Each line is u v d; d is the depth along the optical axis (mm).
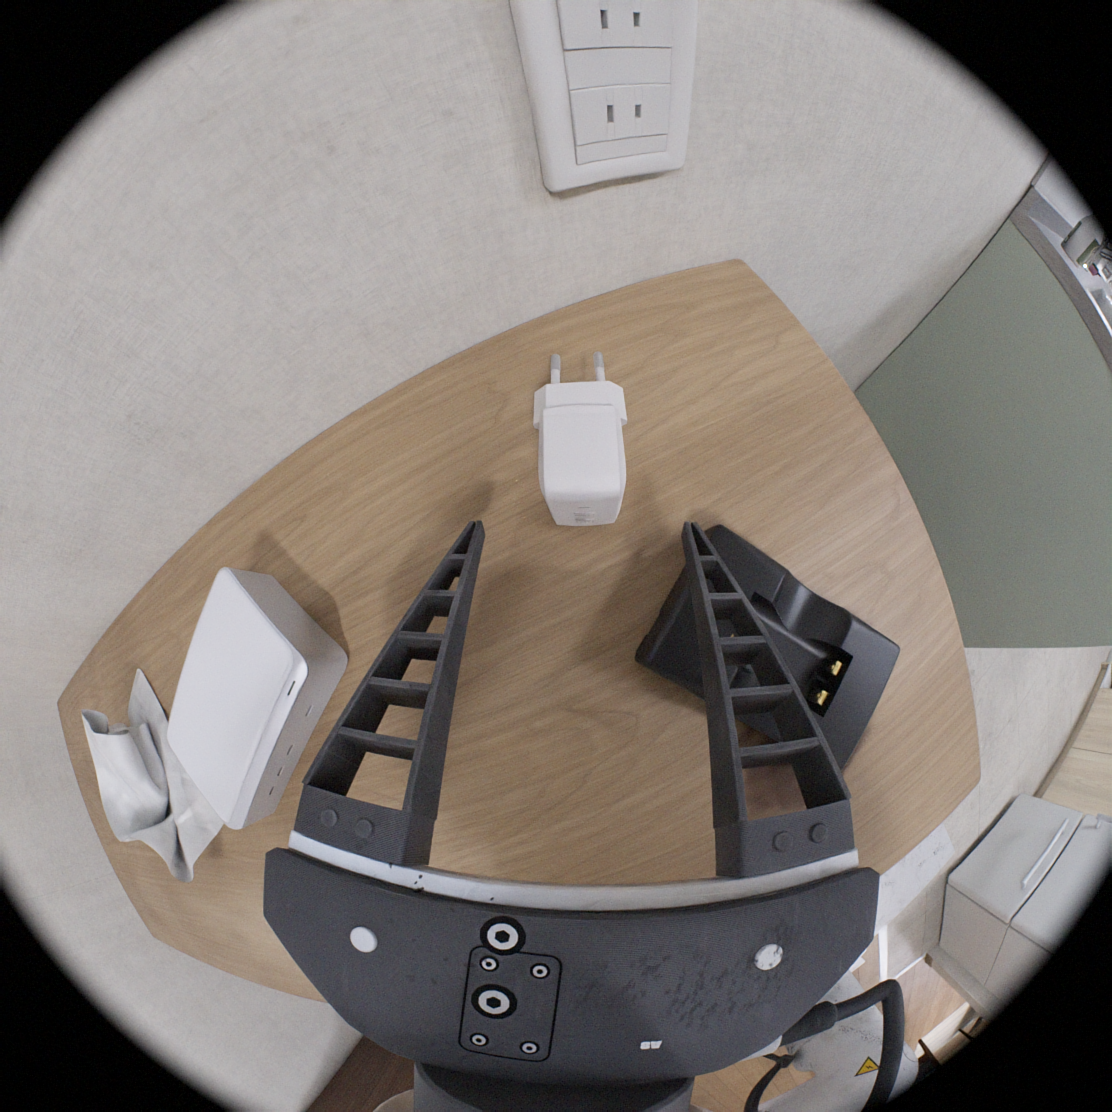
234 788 138
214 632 151
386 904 51
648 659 146
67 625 169
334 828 63
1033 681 645
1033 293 139
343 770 83
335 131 62
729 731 76
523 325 201
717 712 85
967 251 194
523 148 98
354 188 89
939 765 133
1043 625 297
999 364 269
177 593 206
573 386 144
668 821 154
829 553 164
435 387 200
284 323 129
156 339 89
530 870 156
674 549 173
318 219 93
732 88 72
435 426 196
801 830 57
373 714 94
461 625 109
